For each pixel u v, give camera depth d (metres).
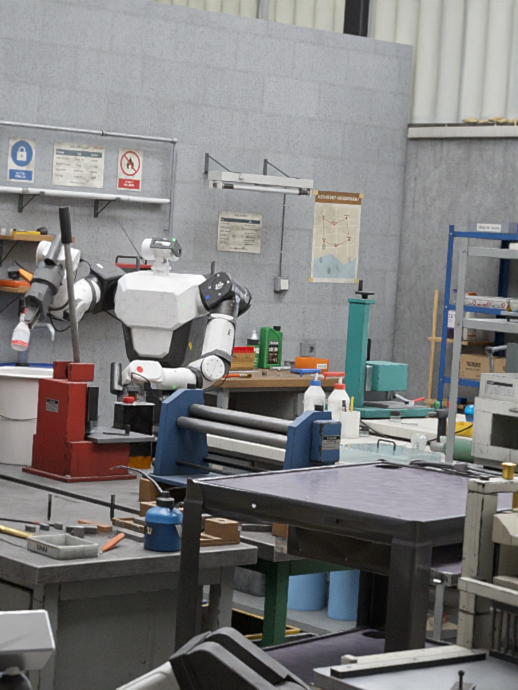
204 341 5.586
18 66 8.364
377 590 4.087
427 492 3.629
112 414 8.904
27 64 8.395
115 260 8.664
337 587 6.360
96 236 8.744
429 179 9.961
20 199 8.432
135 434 5.038
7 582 3.815
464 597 2.942
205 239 9.198
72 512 4.349
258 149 9.381
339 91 9.725
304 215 9.636
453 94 9.939
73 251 5.302
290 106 9.501
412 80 10.179
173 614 3.984
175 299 5.593
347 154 9.806
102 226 8.763
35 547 3.792
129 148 8.826
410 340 10.063
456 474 3.924
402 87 10.040
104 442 4.896
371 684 2.643
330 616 6.385
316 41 9.583
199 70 9.075
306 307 9.705
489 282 9.620
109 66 8.706
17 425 5.113
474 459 5.991
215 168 9.200
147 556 3.832
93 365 4.941
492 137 9.611
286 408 9.001
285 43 9.439
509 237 8.923
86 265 8.720
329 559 3.398
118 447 4.960
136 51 8.805
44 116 8.484
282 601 4.142
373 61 9.874
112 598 3.867
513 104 9.555
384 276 10.078
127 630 3.902
